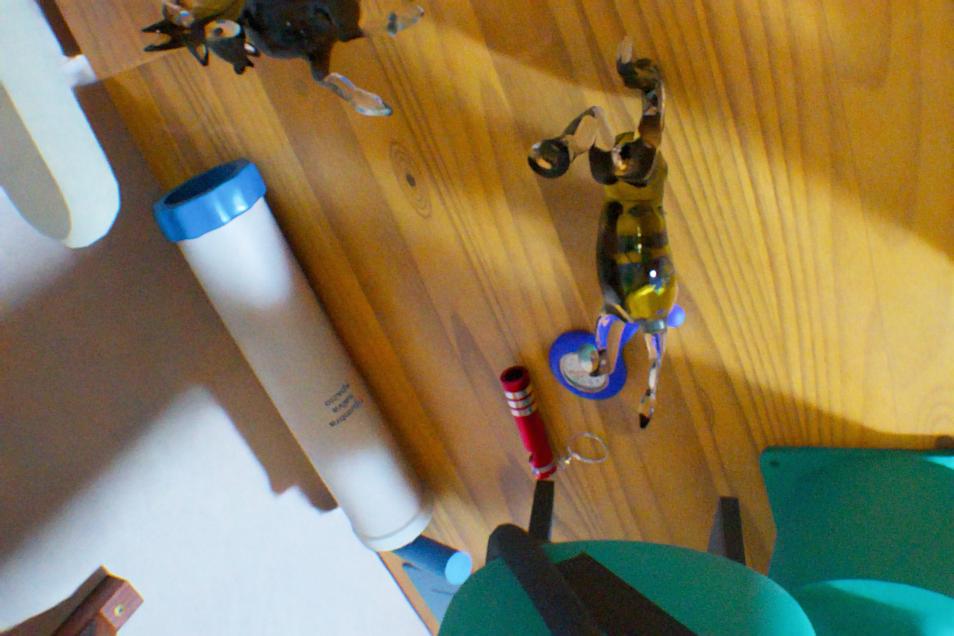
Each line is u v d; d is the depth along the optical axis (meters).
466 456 0.495
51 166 0.323
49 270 0.419
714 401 0.387
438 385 0.468
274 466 0.543
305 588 0.552
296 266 0.441
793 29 0.281
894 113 0.281
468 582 0.143
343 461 0.463
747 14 0.285
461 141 0.367
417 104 0.366
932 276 0.307
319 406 0.447
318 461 0.465
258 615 0.513
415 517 0.495
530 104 0.342
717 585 0.131
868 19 0.268
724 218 0.333
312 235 0.444
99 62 0.421
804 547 0.338
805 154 0.304
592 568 0.132
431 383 0.470
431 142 0.375
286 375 0.436
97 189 0.337
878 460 0.355
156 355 0.473
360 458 0.467
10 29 0.302
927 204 0.293
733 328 0.360
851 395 0.353
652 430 0.415
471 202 0.384
